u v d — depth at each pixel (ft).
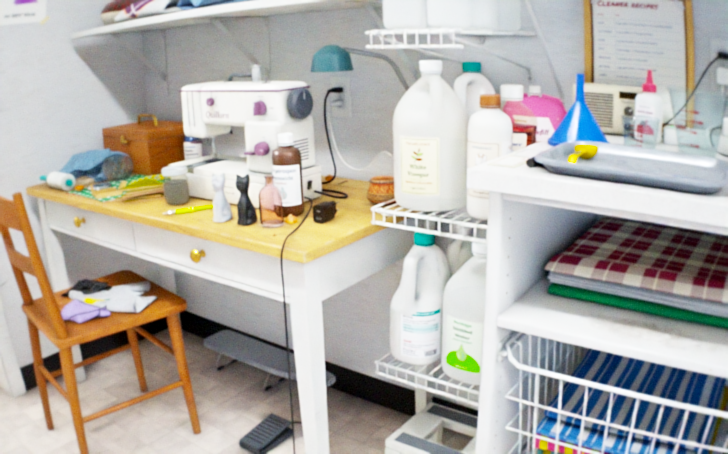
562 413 3.546
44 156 6.609
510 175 2.934
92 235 5.813
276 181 4.615
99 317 5.366
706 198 2.443
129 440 5.959
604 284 3.367
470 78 4.569
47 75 6.427
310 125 4.993
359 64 5.589
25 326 6.705
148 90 7.551
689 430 3.212
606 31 4.170
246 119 4.931
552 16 4.417
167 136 6.499
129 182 6.201
